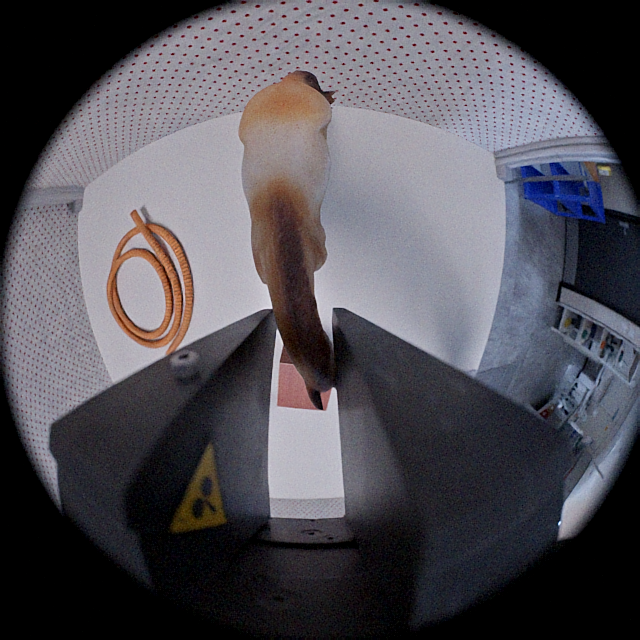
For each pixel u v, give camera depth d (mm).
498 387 1798
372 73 115
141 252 239
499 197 266
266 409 69
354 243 289
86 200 167
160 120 127
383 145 233
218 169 225
